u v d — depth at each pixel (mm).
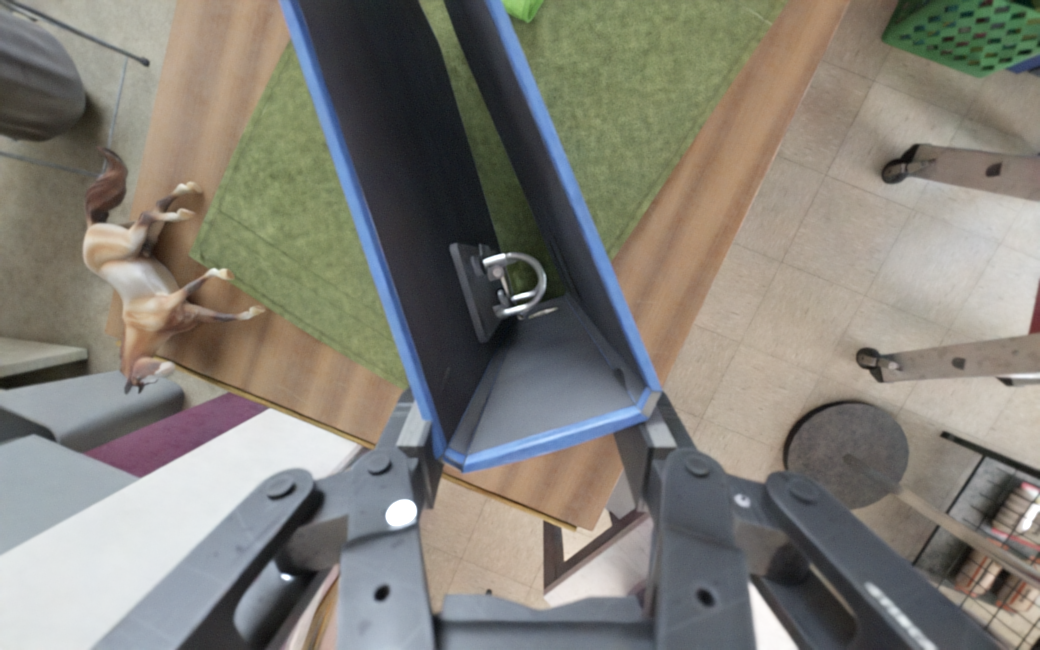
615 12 365
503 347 226
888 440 1296
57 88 1154
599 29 368
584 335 192
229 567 63
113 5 1289
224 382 457
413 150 156
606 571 669
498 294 236
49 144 1373
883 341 1279
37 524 361
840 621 72
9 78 1046
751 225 1254
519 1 359
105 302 1447
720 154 381
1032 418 1282
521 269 403
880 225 1228
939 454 1320
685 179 387
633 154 383
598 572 671
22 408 1083
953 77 1155
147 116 1335
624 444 109
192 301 441
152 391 1371
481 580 1511
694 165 384
